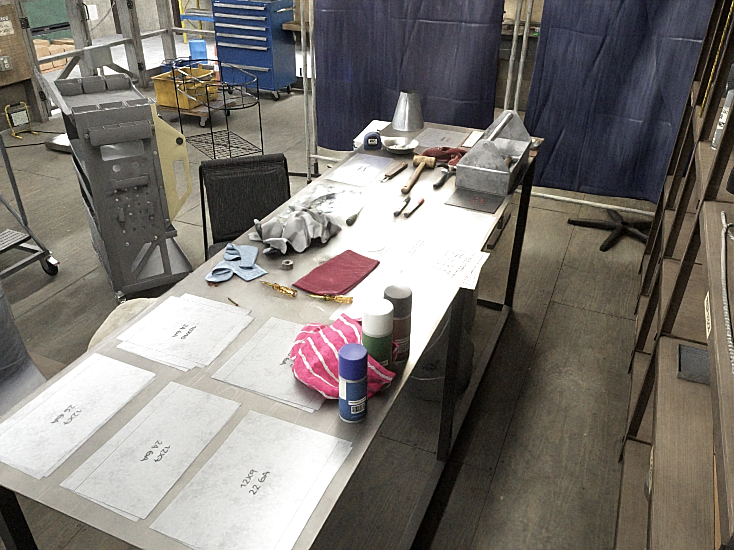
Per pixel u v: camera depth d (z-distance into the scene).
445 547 2.031
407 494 2.211
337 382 1.308
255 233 1.917
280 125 5.817
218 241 2.865
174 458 1.152
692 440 1.642
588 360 2.875
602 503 2.189
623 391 2.694
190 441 1.189
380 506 2.165
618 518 2.009
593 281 3.479
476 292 3.039
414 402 2.618
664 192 3.150
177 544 1.000
